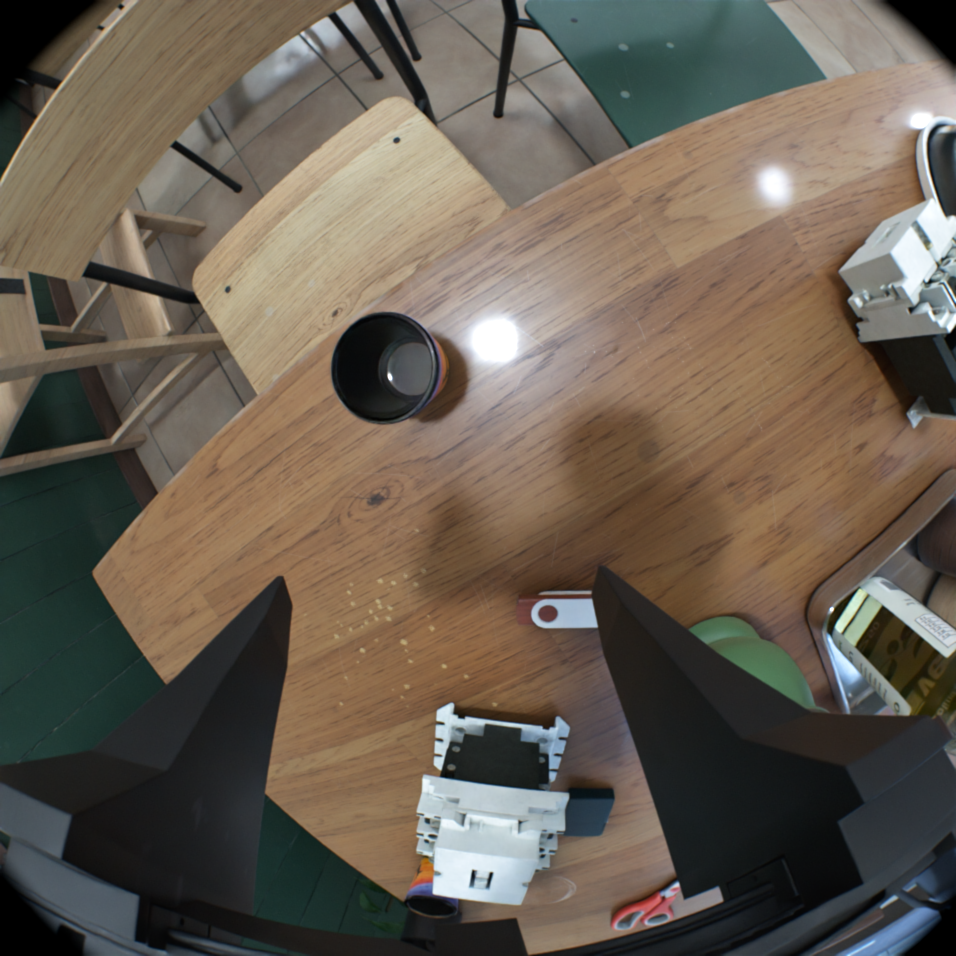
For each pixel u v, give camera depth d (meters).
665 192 0.207
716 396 0.231
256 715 0.078
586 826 0.299
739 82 0.394
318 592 0.282
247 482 0.270
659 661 0.081
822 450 0.230
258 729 0.078
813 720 0.056
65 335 0.867
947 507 0.206
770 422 0.230
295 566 0.280
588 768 0.298
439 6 0.742
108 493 0.954
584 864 0.332
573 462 0.247
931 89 0.141
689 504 0.246
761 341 0.221
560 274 0.225
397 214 0.491
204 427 1.068
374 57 0.797
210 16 0.200
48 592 0.666
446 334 0.238
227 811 0.060
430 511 0.262
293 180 0.487
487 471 0.253
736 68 0.387
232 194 0.914
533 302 0.230
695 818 0.067
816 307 0.211
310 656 0.296
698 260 0.214
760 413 0.230
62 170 0.232
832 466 0.231
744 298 0.216
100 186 0.287
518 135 0.835
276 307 0.531
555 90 0.795
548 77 0.787
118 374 1.061
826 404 0.223
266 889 0.694
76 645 0.676
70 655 0.649
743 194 0.201
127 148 0.276
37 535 0.693
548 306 0.229
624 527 0.253
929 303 0.142
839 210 0.193
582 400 0.239
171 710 0.058
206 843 0.051
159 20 0.170
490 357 0.239
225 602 0.294
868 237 0.193
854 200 0.189
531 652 0.277
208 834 0.052
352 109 0.842
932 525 0.213
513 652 0.278
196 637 0.307
